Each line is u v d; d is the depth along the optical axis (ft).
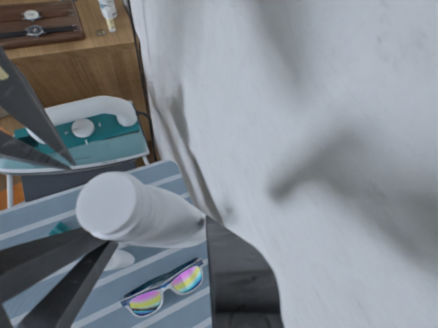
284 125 0.599
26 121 0.297
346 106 0.417
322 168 0.521
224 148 1.058
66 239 0.317
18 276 0.237
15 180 3.944
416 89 0.312
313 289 0.724
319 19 0.412
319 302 0.716
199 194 1.956
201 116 1.224
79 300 0.332
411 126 0.331
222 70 0.827
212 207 1.660
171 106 1.874
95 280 0.368
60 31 2.095
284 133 0.610
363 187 0.437
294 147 0.590
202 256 1.378
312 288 0.728
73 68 2.280
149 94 2.918
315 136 0.510
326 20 0.400
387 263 0.442
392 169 0.376
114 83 2.673
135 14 2.061
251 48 0.626
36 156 0.306
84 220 0.241
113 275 1.253
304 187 0.604
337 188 0.499
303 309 0.833
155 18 1.462
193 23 0.934
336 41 0.395
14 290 0.234
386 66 0.336
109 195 0.249
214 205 1.585
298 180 0.618
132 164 1.566
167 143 2.810
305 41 0.455
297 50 0.480
